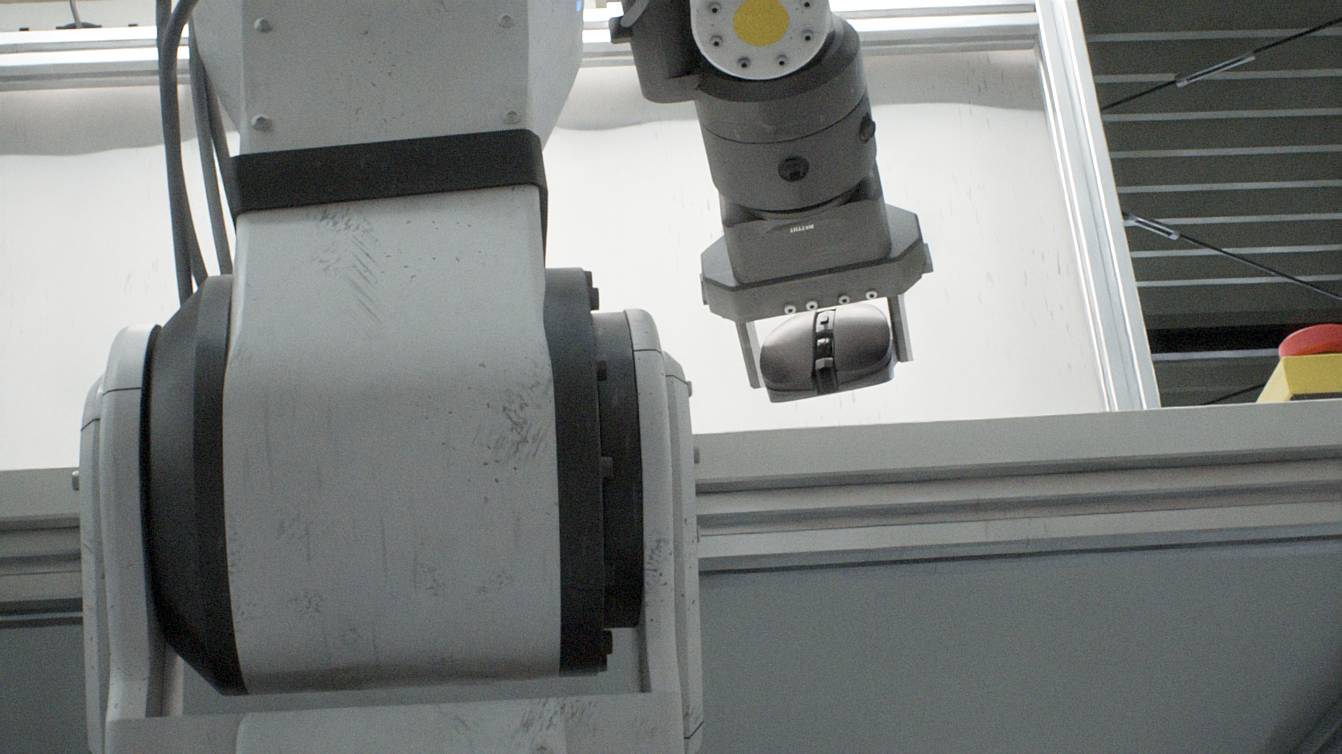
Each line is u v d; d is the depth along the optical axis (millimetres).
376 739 672
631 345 716
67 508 977
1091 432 1014
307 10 780
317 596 677
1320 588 1176
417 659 700
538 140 756
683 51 1067
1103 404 1881
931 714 1312
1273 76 6369
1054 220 2003
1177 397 8290
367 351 684
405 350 685
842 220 1121
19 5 2303
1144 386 1854
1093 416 1018
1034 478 1013
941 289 1952
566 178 2002
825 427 1011
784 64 1015
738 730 1310
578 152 2019
